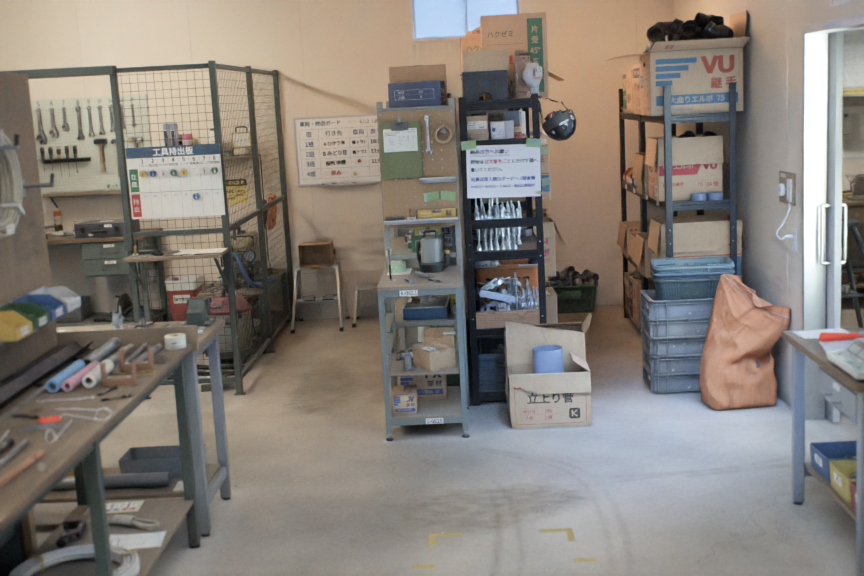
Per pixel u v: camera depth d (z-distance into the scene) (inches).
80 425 137.18
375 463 223.24
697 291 259.61
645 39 358.74
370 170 367.30
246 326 295.94
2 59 364.35
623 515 189.20
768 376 246.85
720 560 169.41
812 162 227.65
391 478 213.87
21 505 111.06
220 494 206.77
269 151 344.88
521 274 279.58
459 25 362.35
